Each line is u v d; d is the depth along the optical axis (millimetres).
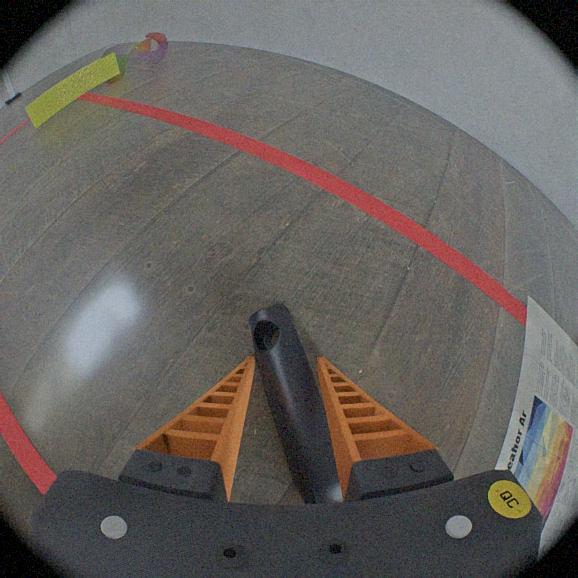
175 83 331
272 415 150
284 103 313
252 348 166
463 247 232
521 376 177
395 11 329
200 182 224
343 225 220
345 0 354
